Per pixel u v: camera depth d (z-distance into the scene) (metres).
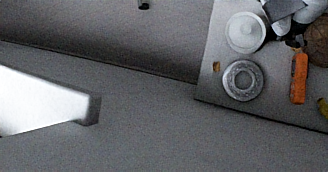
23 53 0.954
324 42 0.522
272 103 0.592
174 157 0.247
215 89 0.640
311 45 0.537
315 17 0.321
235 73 0.599
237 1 0.603
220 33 0.625
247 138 0.377
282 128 0.517
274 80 0.587
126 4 1.324
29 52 1.055
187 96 0.705
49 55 1.100
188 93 0.776
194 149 0.283
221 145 0.317
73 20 1.458
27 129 0.316
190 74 1.231
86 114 0.276
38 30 1.578
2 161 0.150
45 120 0.300
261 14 0.585
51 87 0.292
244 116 0.572
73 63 0.952
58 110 0.290
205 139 0.330
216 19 0.625
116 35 1.357
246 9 0.597
